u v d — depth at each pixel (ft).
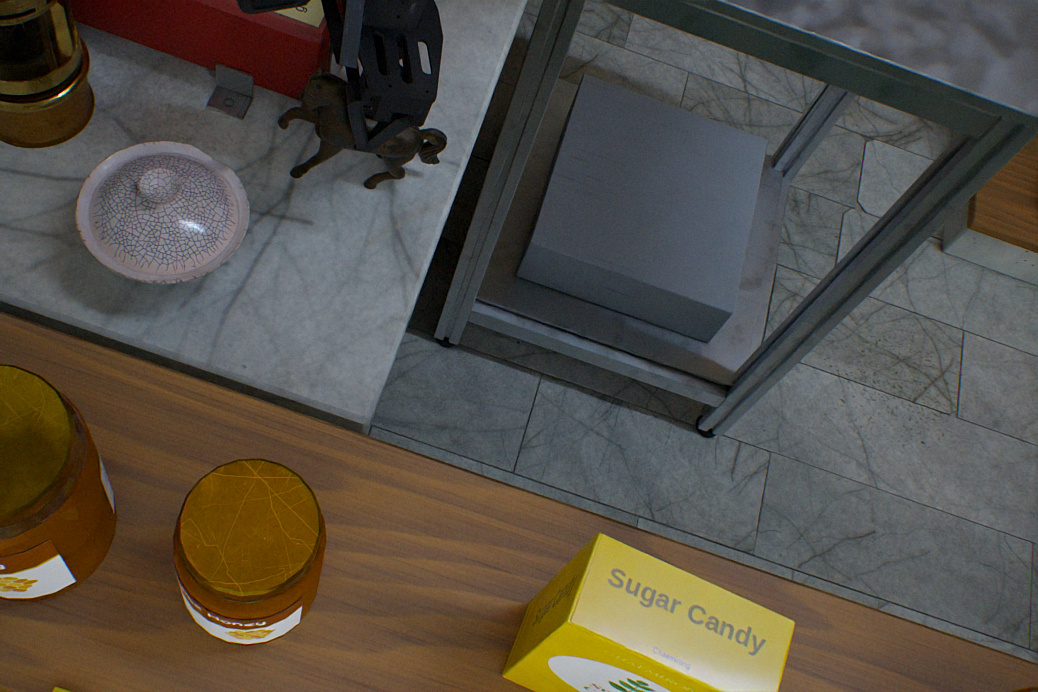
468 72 3.032
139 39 2.769
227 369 2.509
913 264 6.518
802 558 5.535
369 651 2.169
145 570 2.152
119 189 2.412
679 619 1.776
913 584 5.594
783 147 5.934
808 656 2.346
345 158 2.826
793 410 5.907
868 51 3.287
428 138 2.687
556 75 3.719
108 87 2.778
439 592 2.248
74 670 2.047
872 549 5.635
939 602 5.578
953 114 3.400
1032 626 5.623
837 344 6.153
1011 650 5.541
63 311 2.492
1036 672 2.435
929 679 2.377
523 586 2.289
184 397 2.323
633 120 5.506
